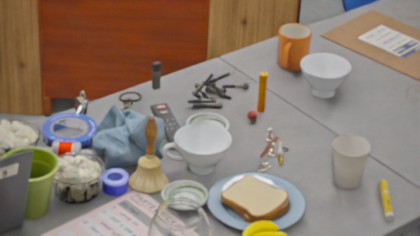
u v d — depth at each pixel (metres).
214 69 2.670
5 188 1.978
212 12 3.567
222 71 2.664
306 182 2.280
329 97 2.577
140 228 2.123
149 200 2.202
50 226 2.118
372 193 2.256
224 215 2.146
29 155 1.940
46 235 2.092
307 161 2.347
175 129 2.402
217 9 3.560
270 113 2.507
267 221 2.079
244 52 2.750
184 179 2.271
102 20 3.602
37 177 2.173
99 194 2.214
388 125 2.484
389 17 2.947
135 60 3.680
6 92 3.752
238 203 2.151
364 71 2.693
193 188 2.223
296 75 2.662
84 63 3.692
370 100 2.576
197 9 3.571
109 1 3.564
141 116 2.364
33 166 2.164
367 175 2.311
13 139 2.263
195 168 2.281
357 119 2.501
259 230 2.067
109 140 2.302
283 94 2.582
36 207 2.116
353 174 2.242
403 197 2.249
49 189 2.114
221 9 3.560
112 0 3.562
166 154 2.272
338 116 2.509
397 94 2.605
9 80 3.726
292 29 2.697
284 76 2.655
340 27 2.884
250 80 2.632
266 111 2.514
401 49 2.789
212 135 2.322
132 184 2.234
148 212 2.168
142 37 3.632
